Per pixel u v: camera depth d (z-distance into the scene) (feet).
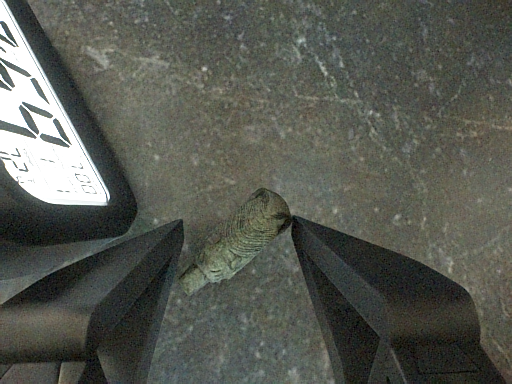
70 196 0.379
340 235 0.377
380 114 0.602
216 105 0.568
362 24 0.632
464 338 0.235
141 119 0.548
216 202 0.538
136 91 0.556
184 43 0.583
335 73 0.606
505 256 0.579
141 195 0.526
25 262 0.341
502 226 0.589
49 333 0.221
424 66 0.631
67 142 0.438
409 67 0.627
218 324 0.504
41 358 0.222
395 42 0.634
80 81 0.548
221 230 0.428
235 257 0.412
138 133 0.544
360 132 0.590
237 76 0.583
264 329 0.510
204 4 0.601
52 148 0.399
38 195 0.332
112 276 0.280
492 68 0.648
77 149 0.452
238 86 0.579
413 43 0.638
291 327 0.515
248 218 0.433
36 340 0.220
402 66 0.626
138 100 0.554
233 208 0.539
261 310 0.515
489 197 0.596
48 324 0.223
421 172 0.590
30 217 0.281
